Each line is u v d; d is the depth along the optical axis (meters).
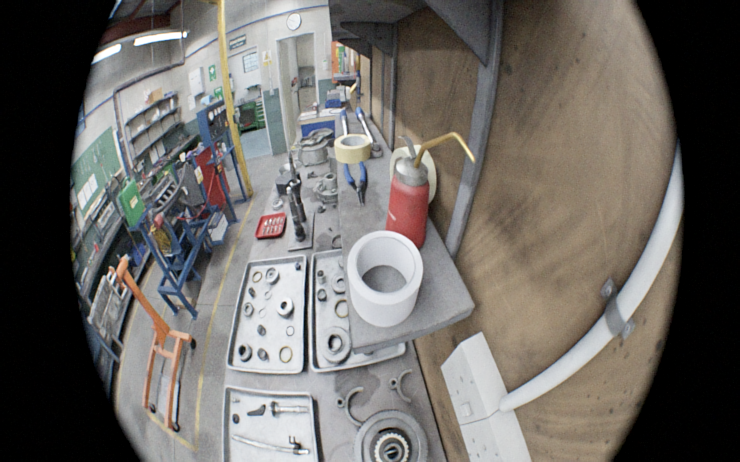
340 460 0.305
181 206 1.253
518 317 0.165
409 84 0.423
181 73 2.024
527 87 0.129
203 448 0.397
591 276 0.077
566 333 0.095
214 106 1.563
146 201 0.775
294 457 0.286
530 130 0.138
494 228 0.211
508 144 0.172
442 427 0.348
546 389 0.091
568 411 0.062
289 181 1.155
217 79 2.527
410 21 0.351
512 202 0.177
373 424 0.337
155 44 1.049
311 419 0.363
